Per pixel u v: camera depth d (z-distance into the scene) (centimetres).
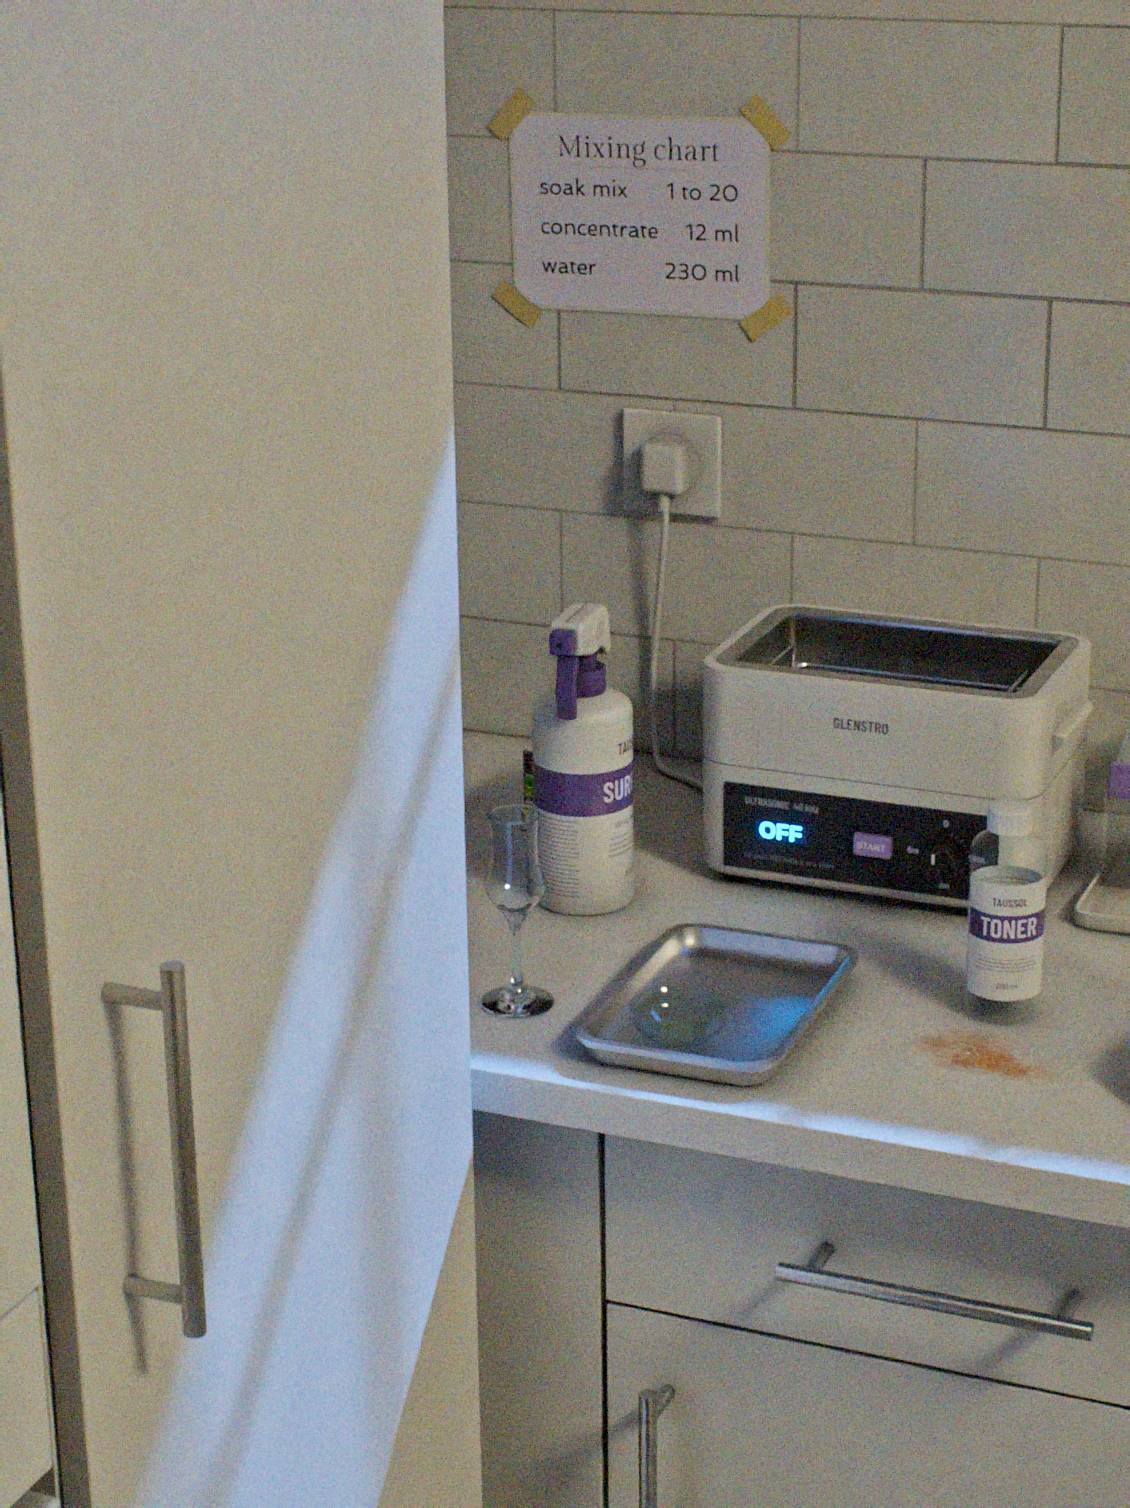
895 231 221.8
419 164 161.8
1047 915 210.3
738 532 234.8
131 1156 145.7
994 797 205.4
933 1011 195.1
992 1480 187.0
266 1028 157.5
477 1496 193.9
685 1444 195.7
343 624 160.1
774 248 226.0
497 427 240.3
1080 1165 174.3
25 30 125.3
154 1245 149.0
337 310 155.0
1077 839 219.1
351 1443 174.3
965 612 229.3
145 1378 149.8
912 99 218.0
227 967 152.6
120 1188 145.1
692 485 234.1
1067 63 212.7
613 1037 191.1
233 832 151.4
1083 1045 189.9
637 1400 196.1
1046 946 205.1
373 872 167.5
